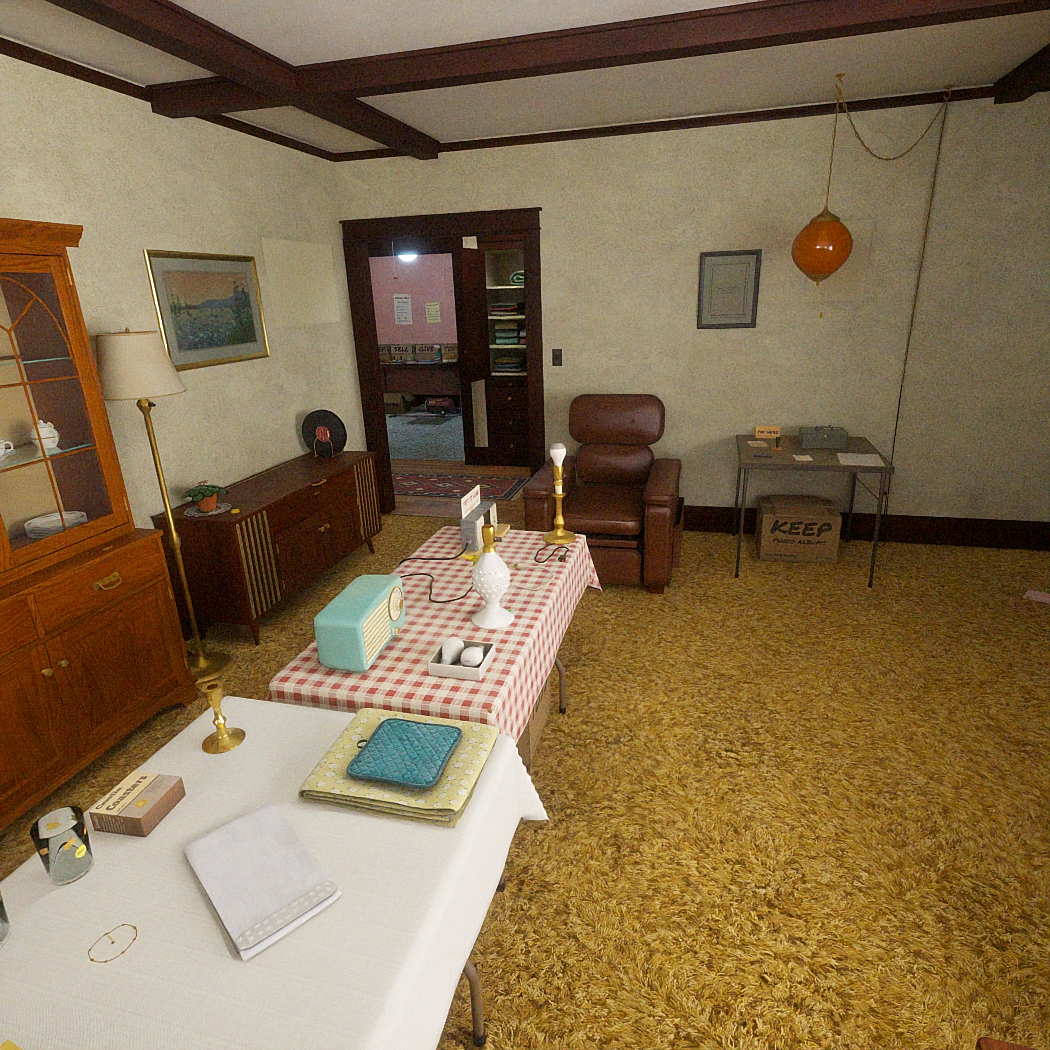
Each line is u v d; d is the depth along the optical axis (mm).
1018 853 2032
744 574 4022
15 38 2496
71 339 2391
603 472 4295
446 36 2589
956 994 1644
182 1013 924
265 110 3517
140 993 952
